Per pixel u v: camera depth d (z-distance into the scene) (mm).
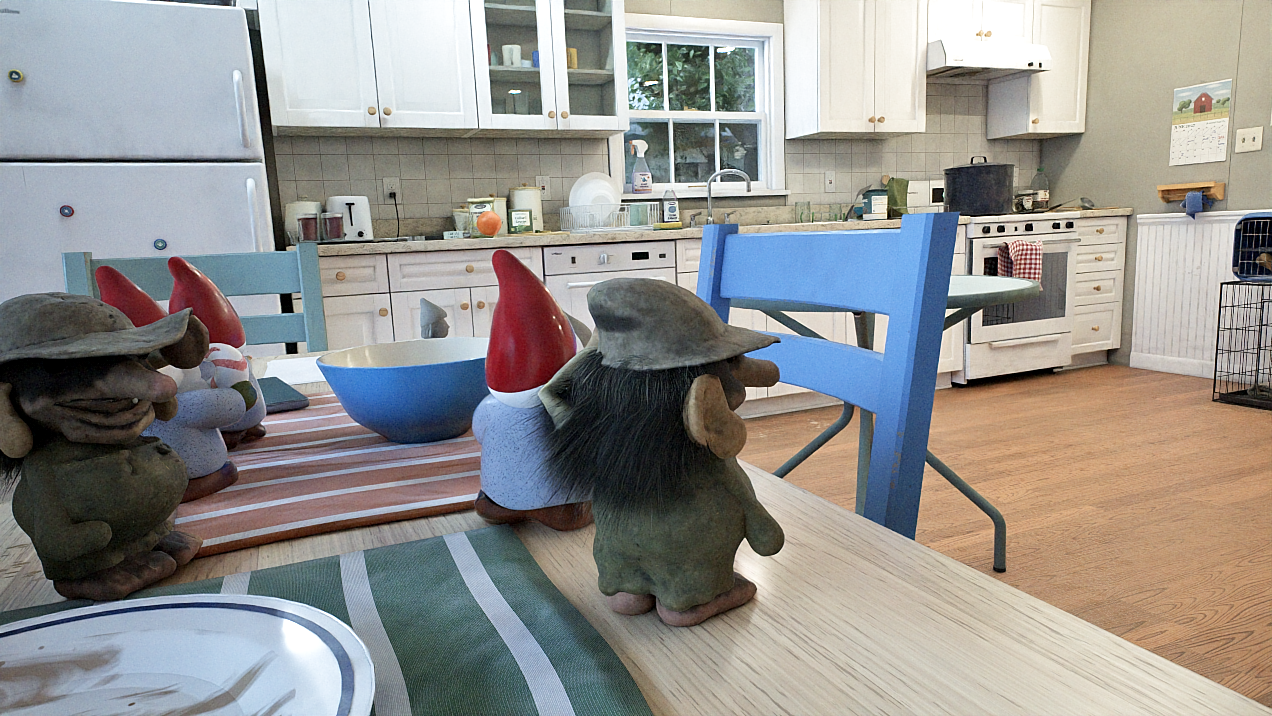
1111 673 275
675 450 287
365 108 3199
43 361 345
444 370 572
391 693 277
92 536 344
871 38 4122
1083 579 2022
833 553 382
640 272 3444
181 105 2547
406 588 358
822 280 795
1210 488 2635
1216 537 2247
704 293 939
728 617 324
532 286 420
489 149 3712
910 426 637
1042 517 2441
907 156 4686
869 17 4101
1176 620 1808
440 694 274
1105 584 1991
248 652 282
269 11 3025
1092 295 4599
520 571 370
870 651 295
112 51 2460
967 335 4239
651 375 291
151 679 282
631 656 298
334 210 3206
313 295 1389
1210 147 4190
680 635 312
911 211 4639
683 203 4152
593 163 3923
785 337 846
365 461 573
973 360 4232
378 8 3173
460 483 506
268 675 268
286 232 3281
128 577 362
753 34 4184
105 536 347
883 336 4023
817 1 3987
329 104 3150
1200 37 4190
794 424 3693
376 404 580
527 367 409
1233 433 3252
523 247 3225
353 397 585
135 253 2546
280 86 3070
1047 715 254
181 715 261
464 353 705
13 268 2429
